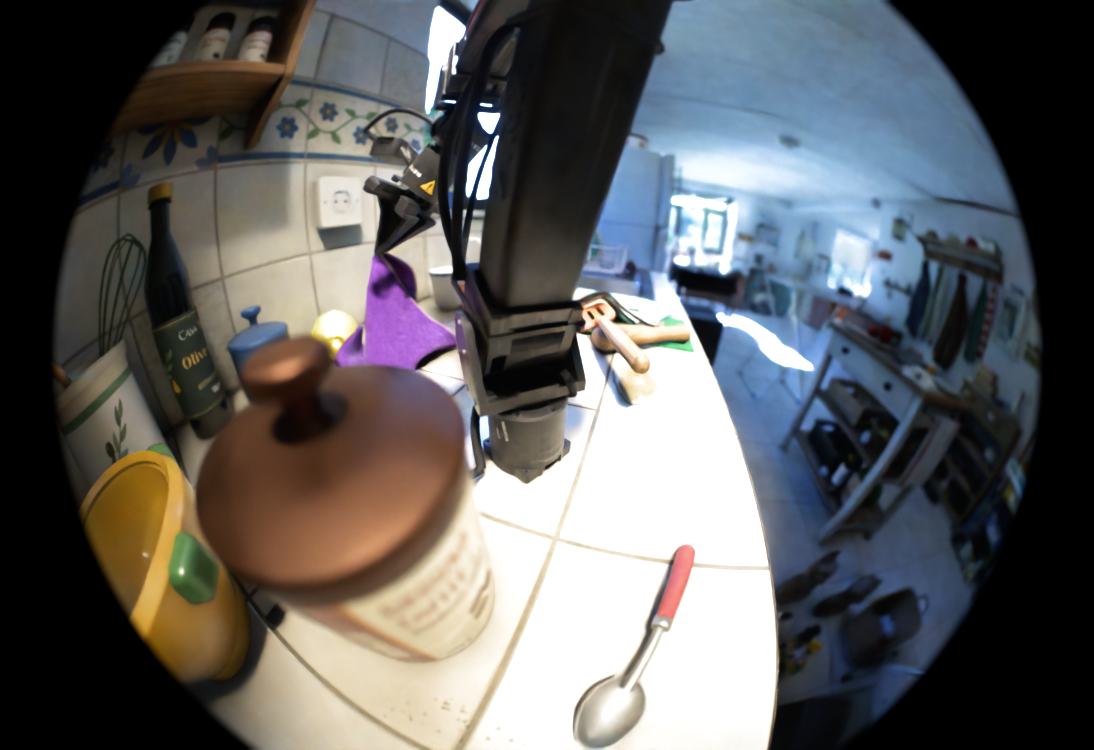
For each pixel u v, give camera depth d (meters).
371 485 0.055
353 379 0.094
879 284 1.904
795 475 1.206
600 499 0.194
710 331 1.965
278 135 0.218
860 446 0.746
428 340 0.362
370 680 0.063
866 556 0.597
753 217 4.290
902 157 0.671
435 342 0.370
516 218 0.121
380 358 0.309
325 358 0.060
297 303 0.351
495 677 0.081
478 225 0.822
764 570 0.124
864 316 1.973
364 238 0.453
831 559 0.495
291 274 0.328
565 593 0.129
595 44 0.067
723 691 0.059
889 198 1.411
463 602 0.077
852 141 0.995
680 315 0.648
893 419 1.388
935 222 0.805
